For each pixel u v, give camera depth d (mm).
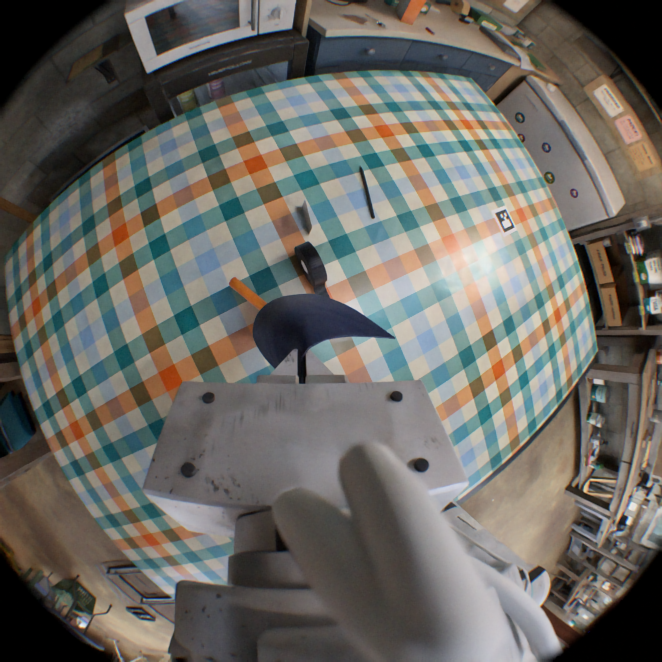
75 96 395
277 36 437
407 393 125
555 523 1784
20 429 493
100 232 444
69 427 419
